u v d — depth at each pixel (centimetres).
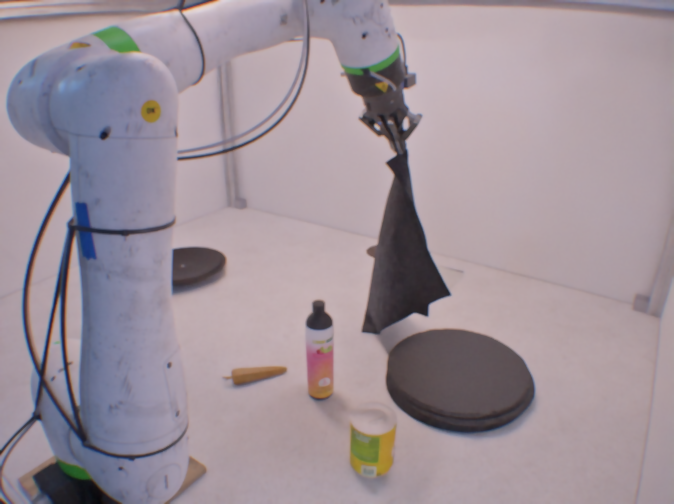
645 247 122.4
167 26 59.4
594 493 73.4
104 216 43.1
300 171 181.4
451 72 136.4
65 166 142.0
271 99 176.9
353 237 173.8
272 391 99.3
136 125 41.4
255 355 110.6
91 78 39.9
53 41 127.7
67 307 129.3
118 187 42.4
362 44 72.1
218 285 141.3
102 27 139.2
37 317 124.2
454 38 132.1
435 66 138.4
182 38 60.5
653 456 70.3
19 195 131.8
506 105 131.0
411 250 100.9
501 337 116.3
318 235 175.6
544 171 131.6
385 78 77.3
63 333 46.2
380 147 158.8
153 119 42.3
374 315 112.2
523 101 127.9
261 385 101.0
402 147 95.1
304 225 184.7
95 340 47.5
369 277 145.7
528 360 107.7
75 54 45.7
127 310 46.8
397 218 100.7
